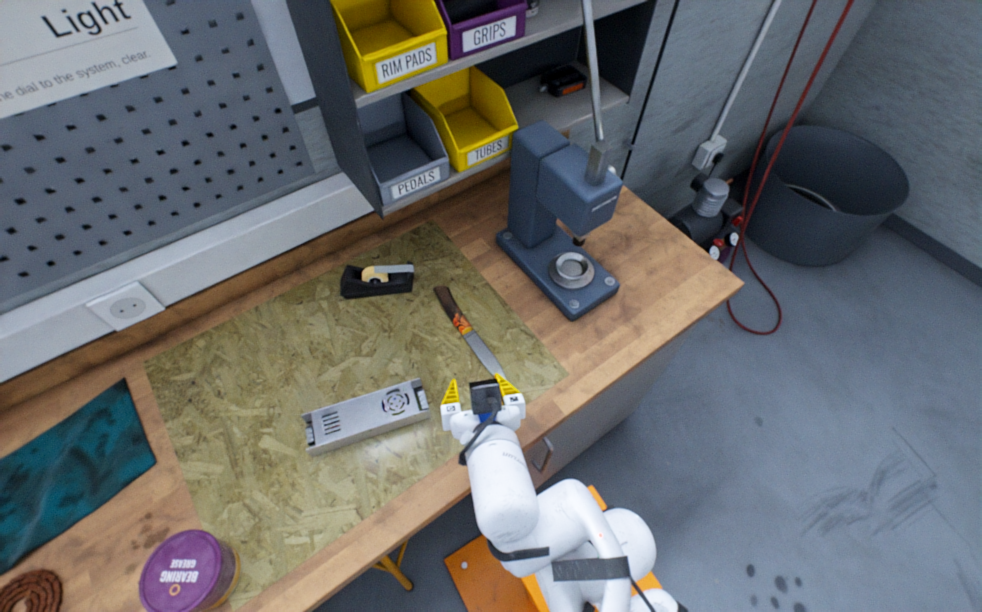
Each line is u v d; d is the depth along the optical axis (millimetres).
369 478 830
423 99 887
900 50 2066
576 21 823
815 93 2385
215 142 781
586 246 1140
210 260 886
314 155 926
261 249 939
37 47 578
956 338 2086
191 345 965
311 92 837
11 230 708
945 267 2310
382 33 769
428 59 707
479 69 1000
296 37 760
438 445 865
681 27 1348
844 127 2387
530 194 954
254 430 872
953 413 1891
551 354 975
